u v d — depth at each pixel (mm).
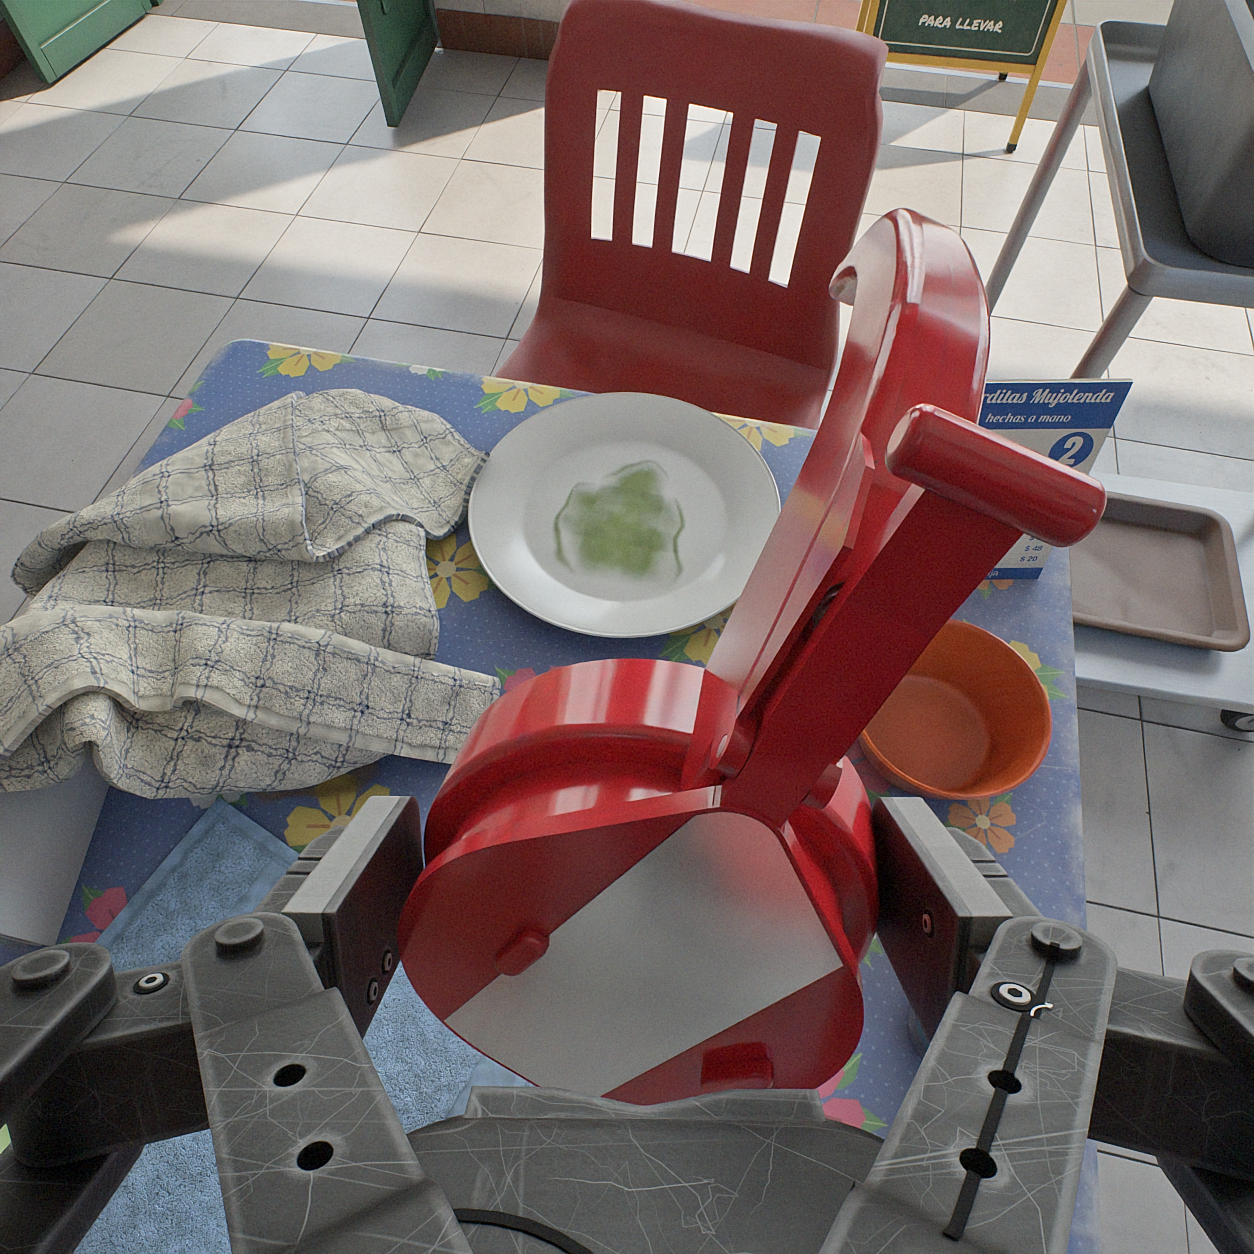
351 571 473
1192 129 712
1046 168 971
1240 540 1324
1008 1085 64
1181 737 1314
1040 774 492
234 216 2000
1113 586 1275
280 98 2270
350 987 102
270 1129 59
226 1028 69
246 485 496
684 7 864
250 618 463
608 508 585
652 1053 125
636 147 961
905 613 73
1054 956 85
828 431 101
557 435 610
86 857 467
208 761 426
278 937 90
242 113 2232
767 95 878
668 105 921
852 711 80
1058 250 1936
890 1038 421
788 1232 57
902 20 1980
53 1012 78
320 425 541
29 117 2223
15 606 1438
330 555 472
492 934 114
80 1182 82
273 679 430
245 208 2019
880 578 71
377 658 461
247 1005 79
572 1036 127
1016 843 471
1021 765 451
